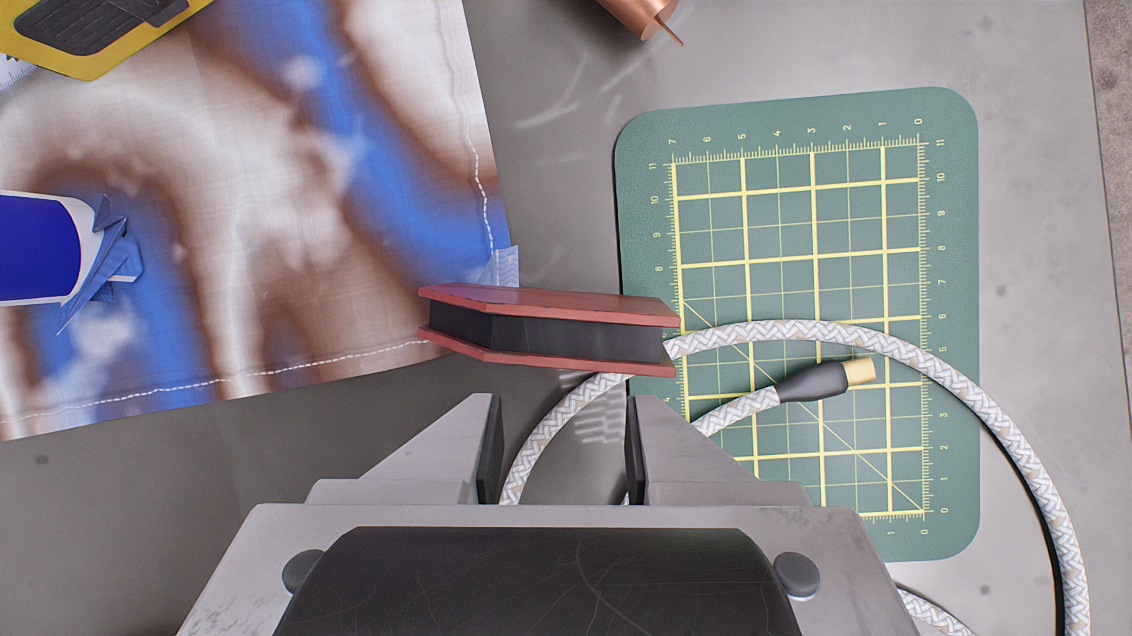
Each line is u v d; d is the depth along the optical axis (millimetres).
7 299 198
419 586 55
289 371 235
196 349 235
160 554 246
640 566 58
